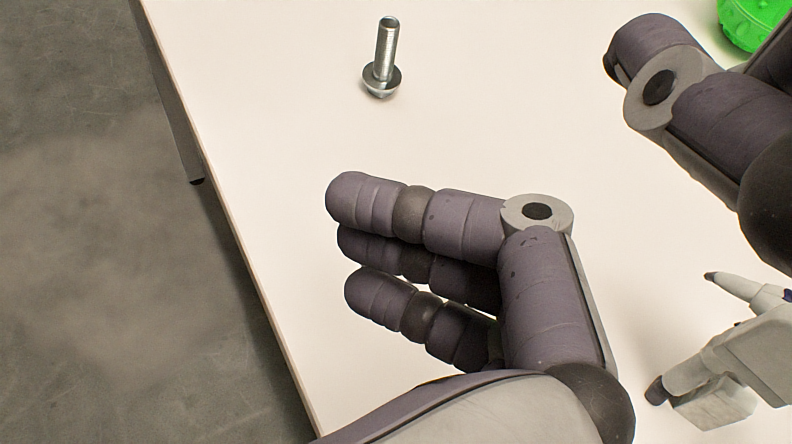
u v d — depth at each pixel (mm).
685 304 317
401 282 176
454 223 140
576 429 87
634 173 355
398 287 174
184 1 373
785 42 100
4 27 1361
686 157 107
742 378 237
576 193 342
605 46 403
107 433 990
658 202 347
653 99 116
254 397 1047
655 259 328
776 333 211
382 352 283
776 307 215
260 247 301
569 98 376
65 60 1339
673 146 111
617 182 350
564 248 126
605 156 358
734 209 99
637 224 337
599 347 103
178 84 342
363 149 337
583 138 362
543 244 125
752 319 228
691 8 434
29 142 1229
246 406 1038
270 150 329
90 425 992
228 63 354
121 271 1124
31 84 1297
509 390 87
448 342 164
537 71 384
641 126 117
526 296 115
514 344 111
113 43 1380
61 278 1103
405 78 367
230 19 371
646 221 339
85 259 1126
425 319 168
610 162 356
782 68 104
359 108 351
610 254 326
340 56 368
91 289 1101
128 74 1343
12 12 1385
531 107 369
